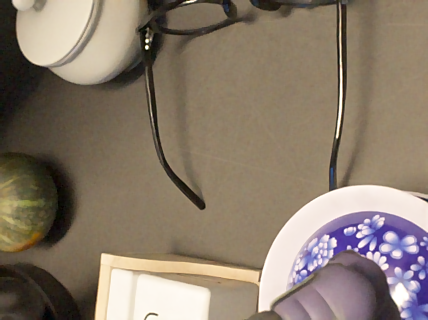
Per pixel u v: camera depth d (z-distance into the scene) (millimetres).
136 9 387
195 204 374
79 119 462
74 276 444
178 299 310
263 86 363
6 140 518
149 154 413
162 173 403
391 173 308
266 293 273
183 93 401
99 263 429
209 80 389
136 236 411
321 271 105
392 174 308
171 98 407
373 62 322
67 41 371
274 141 353
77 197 452
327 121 334
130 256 343
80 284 439
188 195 371
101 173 439
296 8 356
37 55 388
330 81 336
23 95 511
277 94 356
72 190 457
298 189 340
